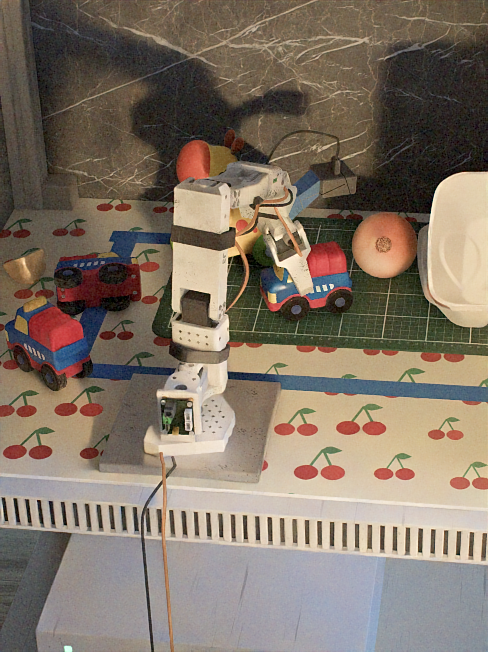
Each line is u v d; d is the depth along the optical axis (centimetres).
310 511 160.9
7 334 182.6
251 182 169.3
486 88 200.6
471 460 166.6
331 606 200.3
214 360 167.4
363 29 198.9
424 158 207.0
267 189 173.0
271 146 209.5
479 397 175.9
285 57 202.5
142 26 203.3
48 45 206.7
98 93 209.3
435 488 162.9
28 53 204.9
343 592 202.4
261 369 181.9
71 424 174.2
